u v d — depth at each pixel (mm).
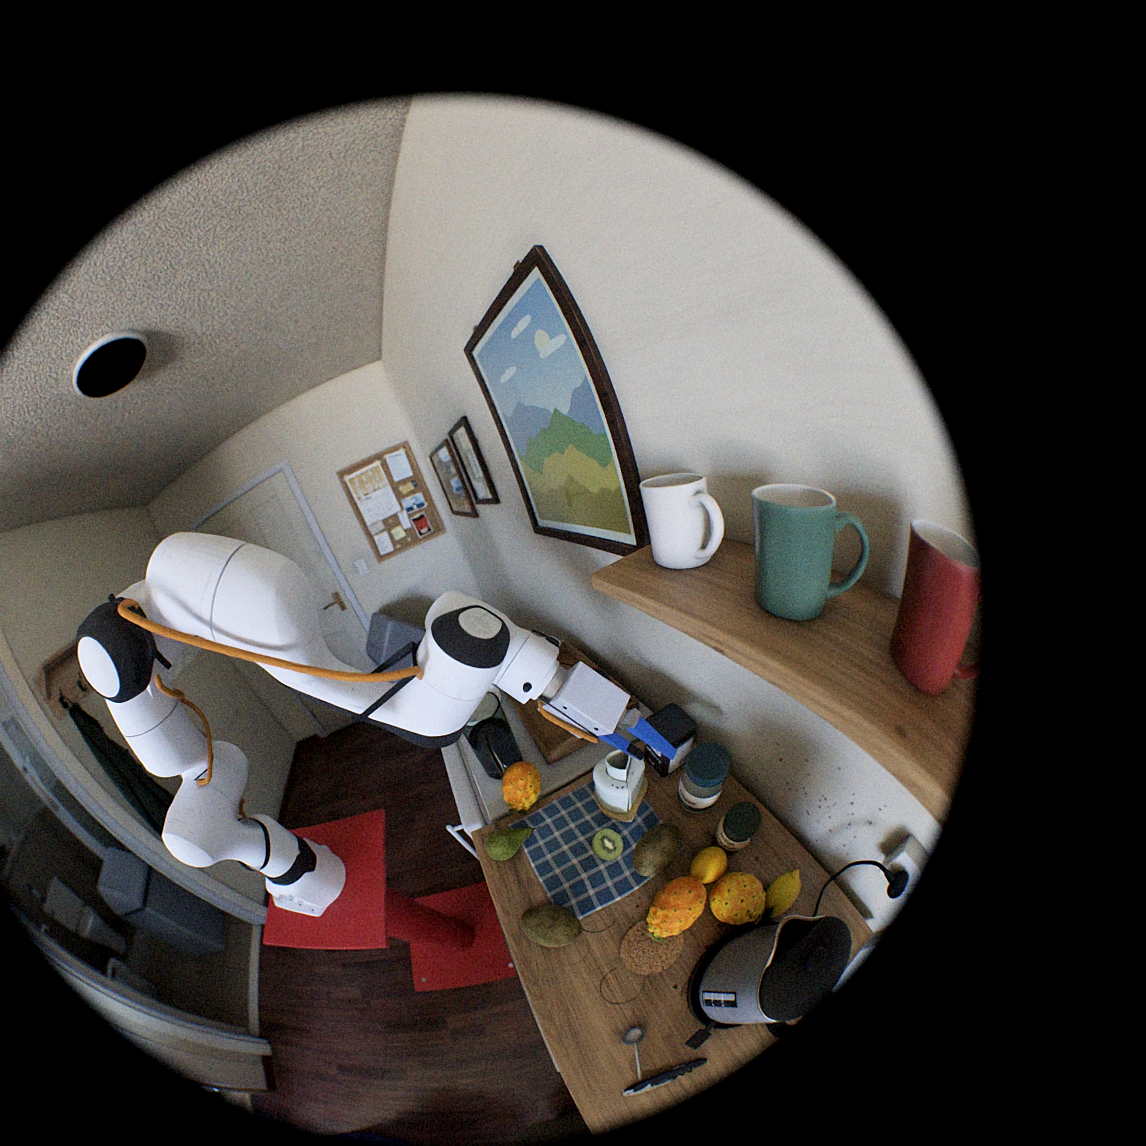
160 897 728
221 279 363
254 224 217
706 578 257
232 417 1317
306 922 416
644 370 280
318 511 1893
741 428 205
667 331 207
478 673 313
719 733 438
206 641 222
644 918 278
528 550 1048
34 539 491
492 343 535
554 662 396
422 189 233
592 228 152
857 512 108
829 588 129
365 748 2209
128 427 690
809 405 109
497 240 280
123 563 1195
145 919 556
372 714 347
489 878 450
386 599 2226
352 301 849
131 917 503
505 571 1450
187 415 979
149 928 557
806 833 208
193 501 1615
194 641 214
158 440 971
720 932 187
